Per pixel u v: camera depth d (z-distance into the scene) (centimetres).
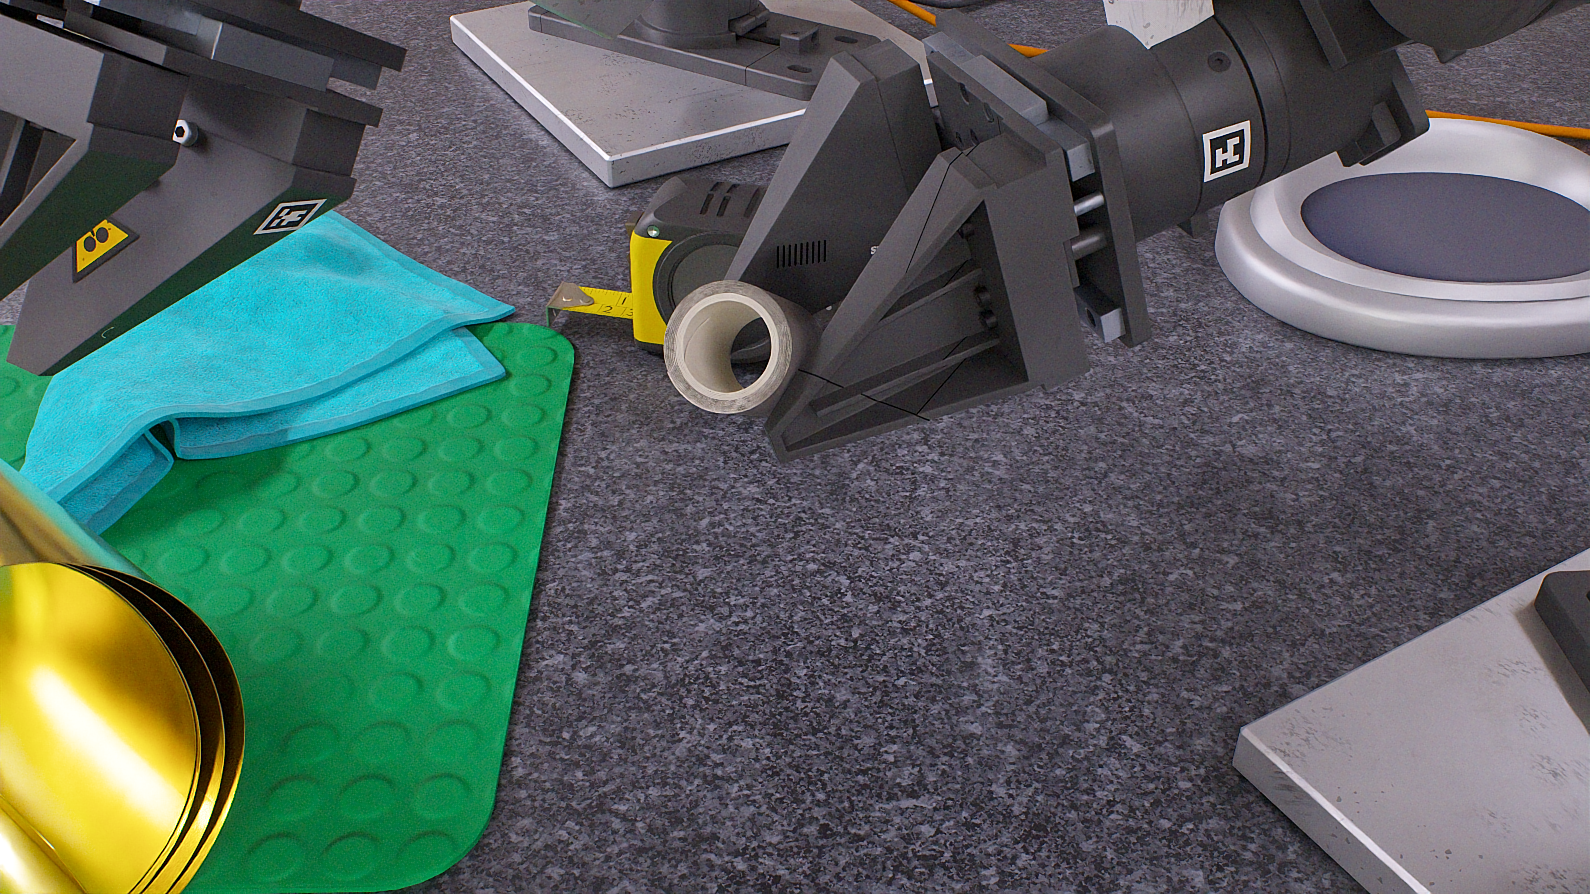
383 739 44.3
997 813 42.6
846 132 45.0
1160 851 41.6
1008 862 41.2
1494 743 42.6
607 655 47.5
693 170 74.7
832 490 54.3
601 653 47.5
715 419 57.8
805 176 45.3
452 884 40.5
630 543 51.8
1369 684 44.4
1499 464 56.0
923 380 43.1
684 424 57.5
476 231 69.5
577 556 51.3
